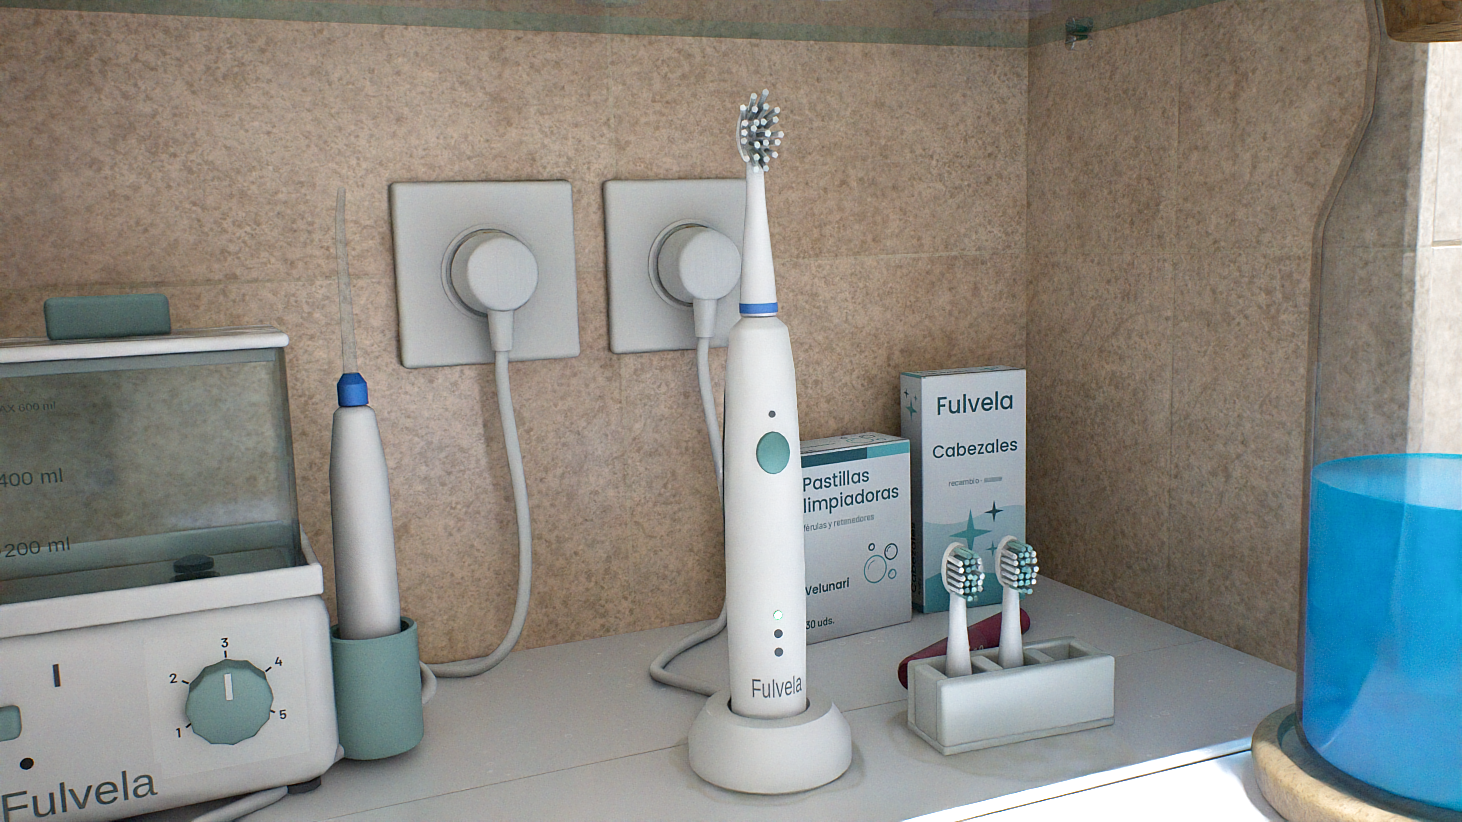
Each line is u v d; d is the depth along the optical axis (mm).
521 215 576
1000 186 689
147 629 427
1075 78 651
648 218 601
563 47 583
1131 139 617
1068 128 659
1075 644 511
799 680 462
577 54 586
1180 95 585
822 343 657
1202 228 580
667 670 576
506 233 574
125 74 512
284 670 443
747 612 453
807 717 456
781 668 456
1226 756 473
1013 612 490
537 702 542
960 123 674
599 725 514
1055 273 679
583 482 613
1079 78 648
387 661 472
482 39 567
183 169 525
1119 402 641
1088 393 662
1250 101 548
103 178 514
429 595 589
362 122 551
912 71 658
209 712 423
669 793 450
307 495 561
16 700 411
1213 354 580
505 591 603
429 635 591
